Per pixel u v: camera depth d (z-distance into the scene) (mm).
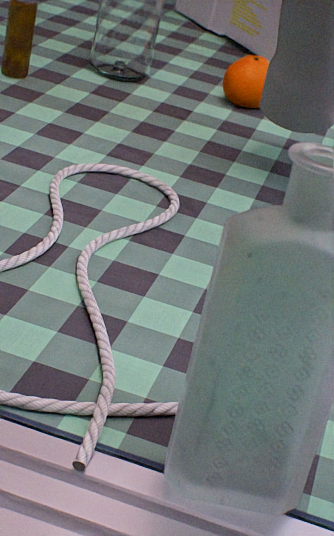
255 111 1083
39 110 947
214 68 1200
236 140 987
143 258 720
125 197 809
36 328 608
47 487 486
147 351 611
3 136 871
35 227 728
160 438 537
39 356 582
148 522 478
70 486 490
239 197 858
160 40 1262
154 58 1184
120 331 625
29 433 519
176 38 1287
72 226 742
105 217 768
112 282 679
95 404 540
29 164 828
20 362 573
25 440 514
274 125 1053
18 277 659
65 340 603
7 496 476
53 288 655
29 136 883
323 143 1034
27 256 674
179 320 652
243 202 850
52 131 905
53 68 1070
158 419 552
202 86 1124
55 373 570
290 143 1012
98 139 911
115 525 472
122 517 478
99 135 921
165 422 551
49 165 835
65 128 919
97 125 943
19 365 570
